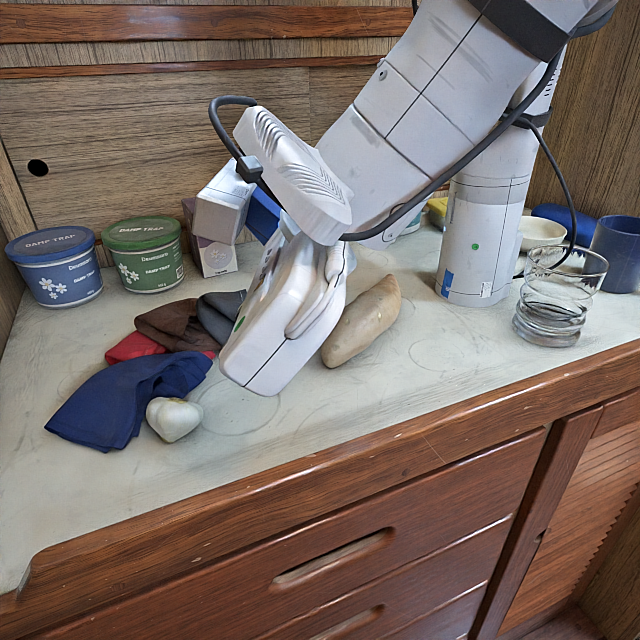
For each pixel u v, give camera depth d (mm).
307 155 227
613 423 542
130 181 659
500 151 467
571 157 795
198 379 447
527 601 820
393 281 570
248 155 222
